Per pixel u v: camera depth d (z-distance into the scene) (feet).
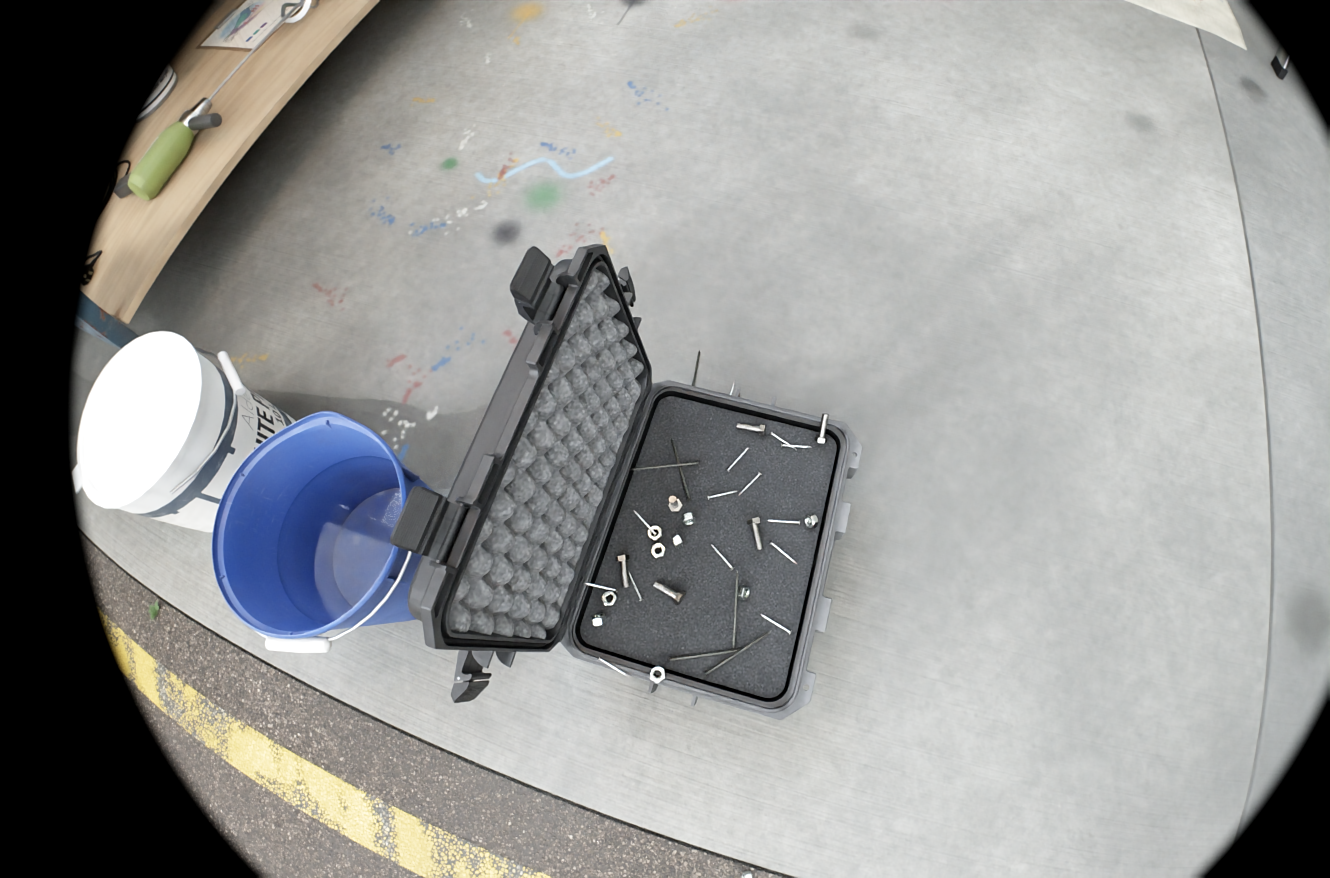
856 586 2.871
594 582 2.549
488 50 4.543
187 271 3.743
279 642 2.027
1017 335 3.413
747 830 2.461
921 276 3.579
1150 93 4.296
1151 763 2.499
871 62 4.381
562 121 4.166
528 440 1.780
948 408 3.234
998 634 2.769
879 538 2.961
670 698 2.687
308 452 2.466
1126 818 2.408
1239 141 4.112
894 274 3.587
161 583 2.880
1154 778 2.470
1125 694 2.633
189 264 3.768
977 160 3.963
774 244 3.691
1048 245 3.672
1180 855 2.304
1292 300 3.513
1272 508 2.986
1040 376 3.303
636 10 4.697
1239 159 4.028
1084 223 3.745
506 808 2.497
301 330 3.512
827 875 2.379
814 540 2.571
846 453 2.674
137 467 2.234
